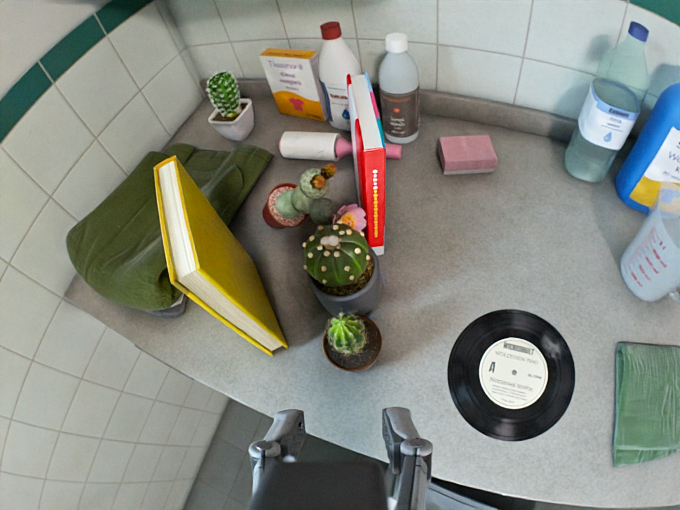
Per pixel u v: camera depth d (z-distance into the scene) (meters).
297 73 0.602
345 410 0.406
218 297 0.307
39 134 0.450
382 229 0.453
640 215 0.466
